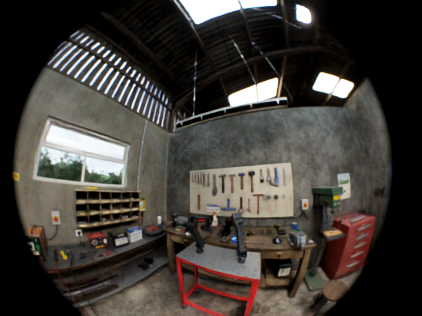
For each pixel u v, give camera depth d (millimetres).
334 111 980
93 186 1017
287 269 809
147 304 600
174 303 704
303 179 1244
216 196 1826
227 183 1777
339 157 945
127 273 935
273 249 797
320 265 752
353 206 684
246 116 1805
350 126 798
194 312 591
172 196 2279
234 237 1162
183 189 2175
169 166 2447
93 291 373
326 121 1084
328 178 1030
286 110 1465
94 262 515
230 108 1107
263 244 917
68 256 364
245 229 1414
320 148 1142
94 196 1002
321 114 1132
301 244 621
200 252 844
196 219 829
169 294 845
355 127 706
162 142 2371
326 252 744
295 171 1322
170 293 866
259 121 1683
